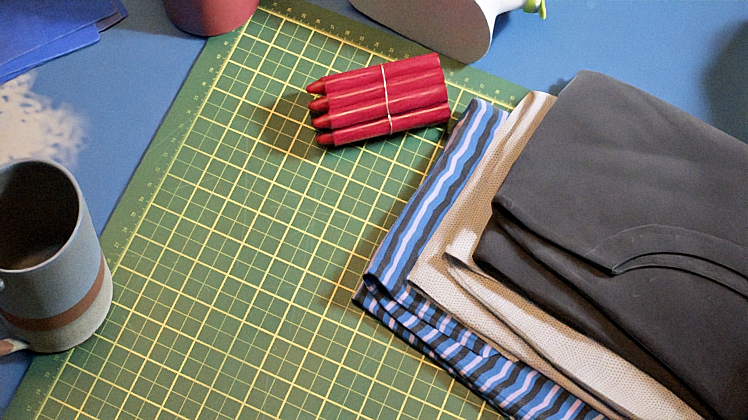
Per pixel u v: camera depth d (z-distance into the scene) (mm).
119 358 1037
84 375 1030
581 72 1128
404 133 1124
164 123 1129
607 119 1094
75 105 1140
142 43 1168
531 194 1052
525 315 1034
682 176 1072
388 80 1102
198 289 1062
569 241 1038
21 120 1134
